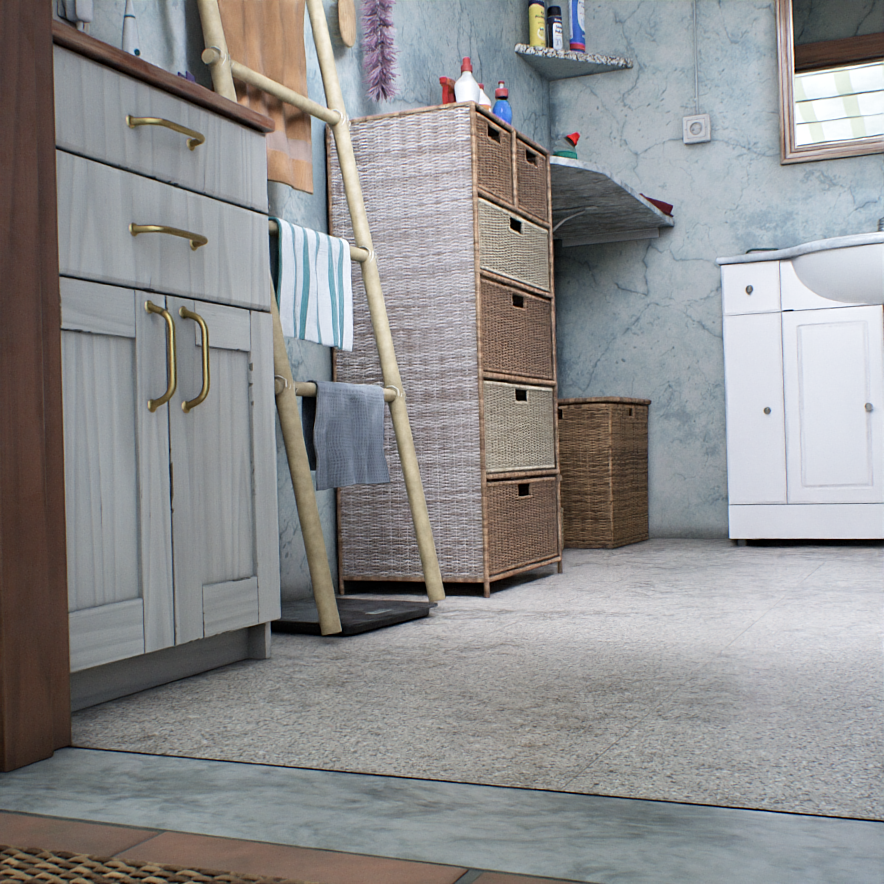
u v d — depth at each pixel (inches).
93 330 56.68
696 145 153.70
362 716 54.57
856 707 53.40
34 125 48.86
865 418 133.02
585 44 159.66
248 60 85.40
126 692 61.05
